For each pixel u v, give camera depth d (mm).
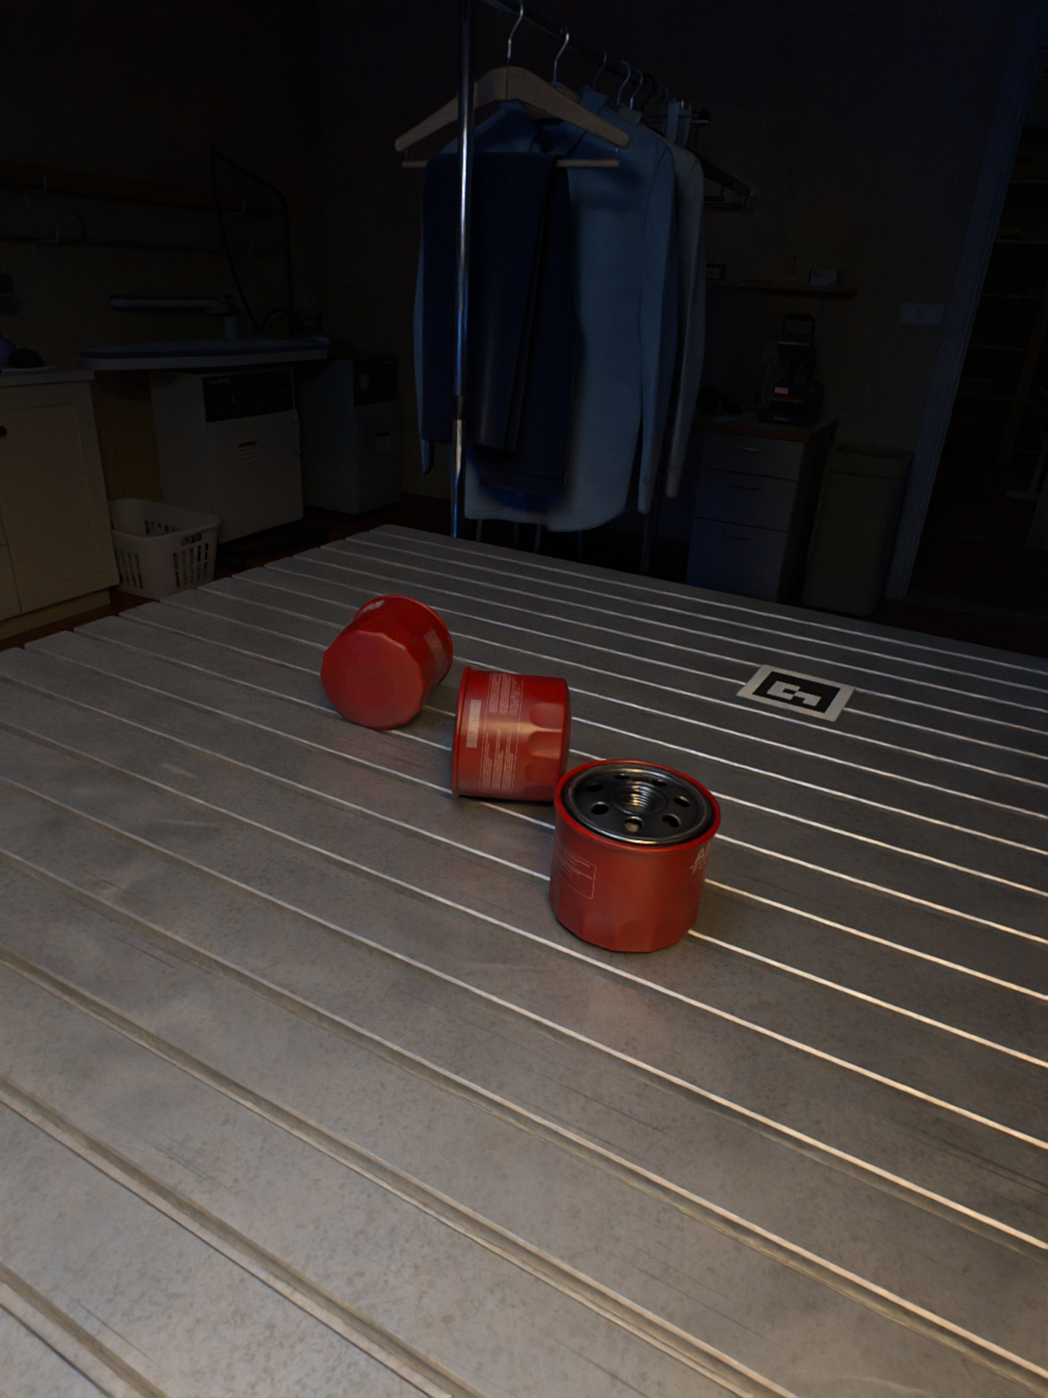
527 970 524
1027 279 7235
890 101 3364
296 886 584
